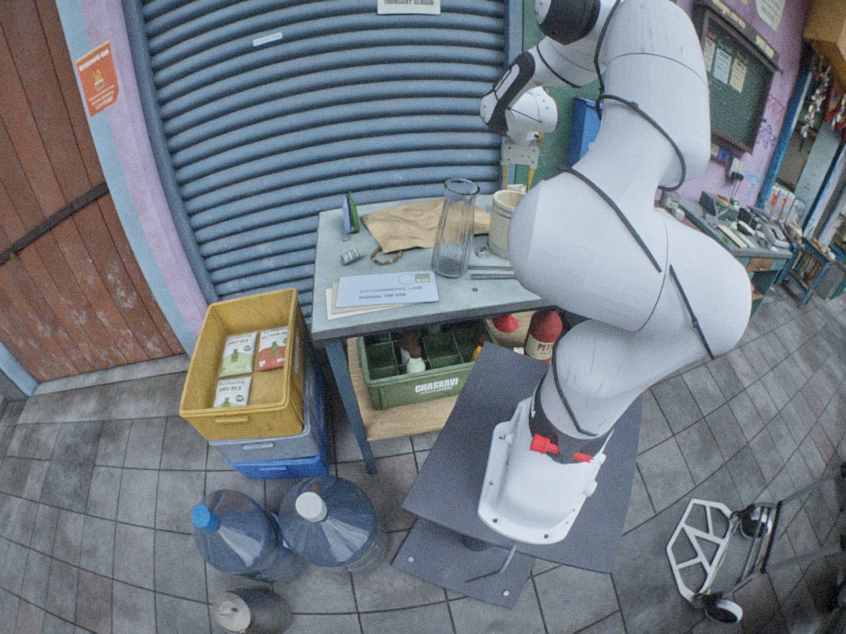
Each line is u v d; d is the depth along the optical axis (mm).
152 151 814
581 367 307
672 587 720
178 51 596
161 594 741
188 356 1610
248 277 1415
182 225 1086
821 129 882
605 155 199
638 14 132
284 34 697
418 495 450
